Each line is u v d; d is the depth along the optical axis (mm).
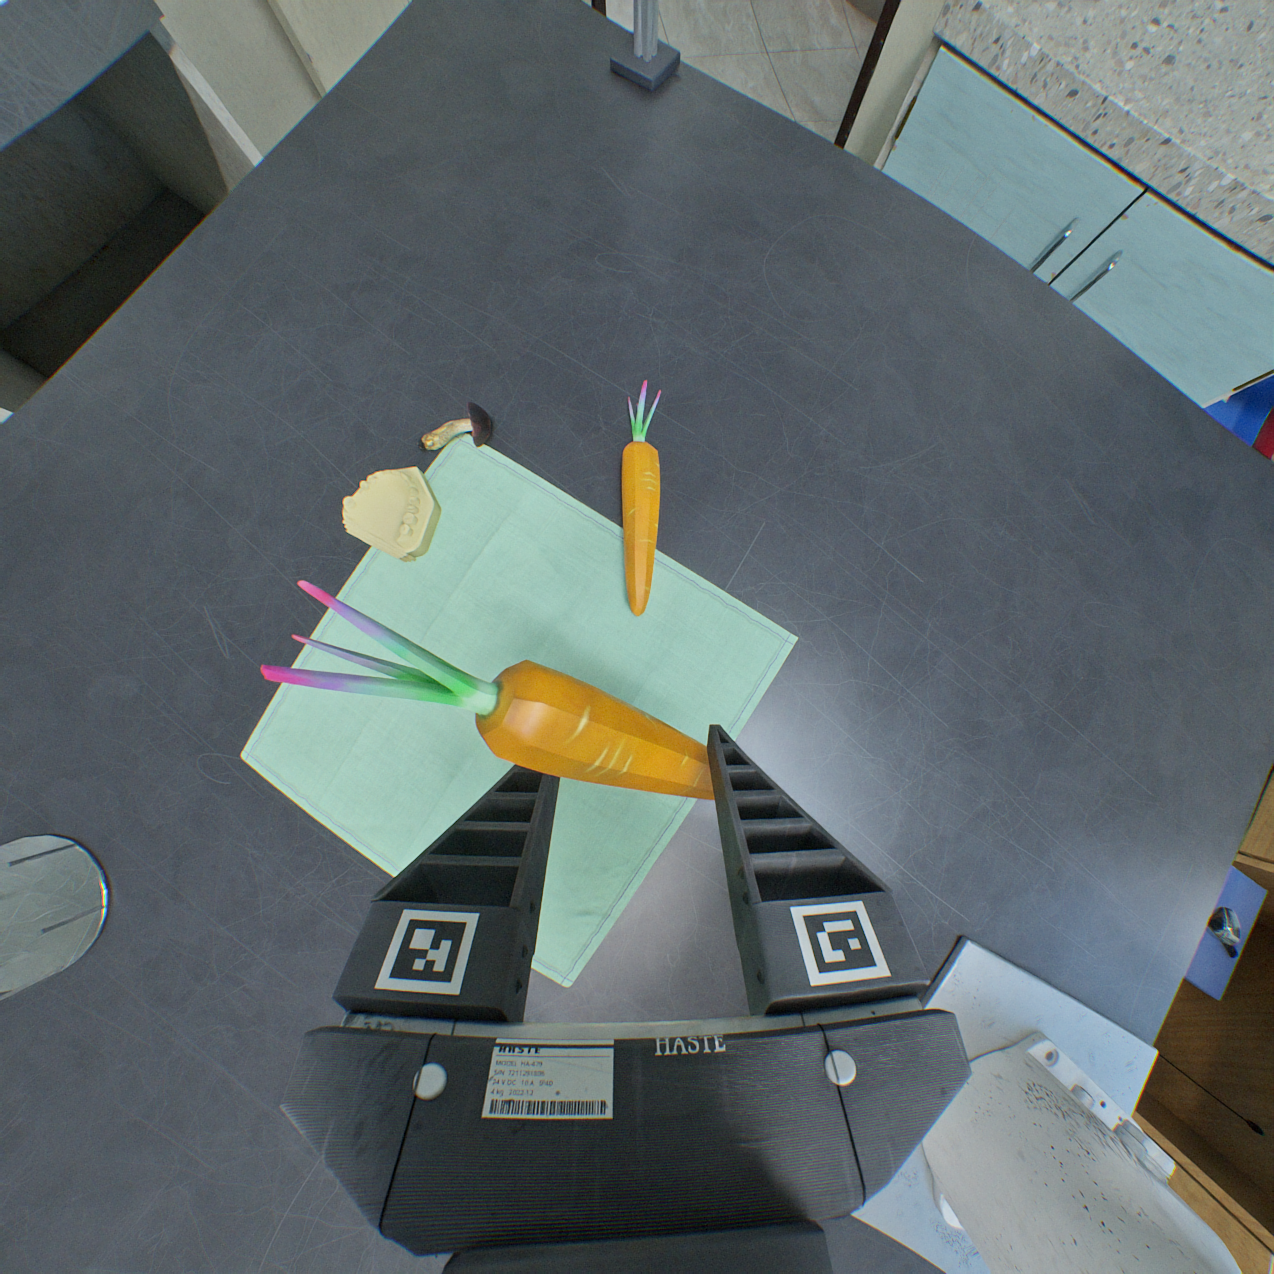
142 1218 295
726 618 365
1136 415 418
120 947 308
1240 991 1038
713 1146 60
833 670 368
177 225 747
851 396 391
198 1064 305
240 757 330
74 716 321
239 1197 299
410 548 337
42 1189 293
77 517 334
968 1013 341
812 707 365
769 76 1463
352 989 79
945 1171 306
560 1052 71
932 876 360
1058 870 368
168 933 312
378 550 351
